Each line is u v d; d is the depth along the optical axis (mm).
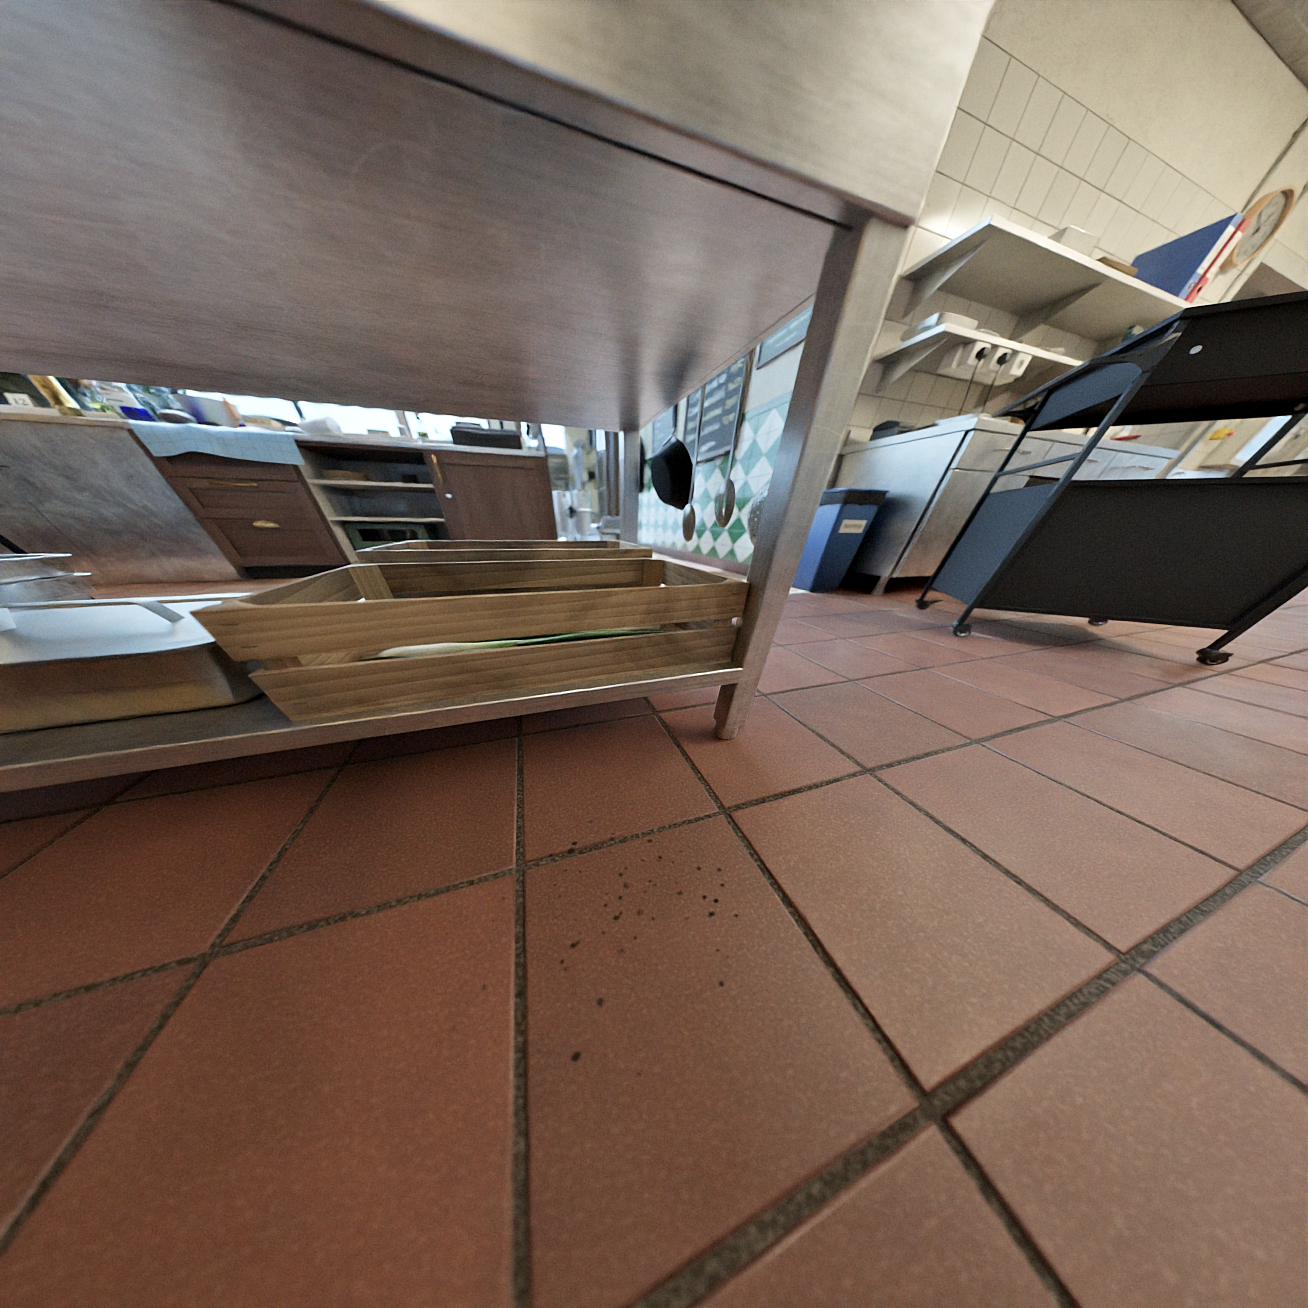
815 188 190
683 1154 187
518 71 143
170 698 302
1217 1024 241
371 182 191
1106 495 787
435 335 352
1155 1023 240
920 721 604
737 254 238
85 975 255
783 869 342
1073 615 927
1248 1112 204
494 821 390
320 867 336
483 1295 152
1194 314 612
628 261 247
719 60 155
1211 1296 155
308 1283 154
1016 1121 199
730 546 2313
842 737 555
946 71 177
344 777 452
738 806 419
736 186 192
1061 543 862
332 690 303
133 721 305
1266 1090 212
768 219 210
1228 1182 182
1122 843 377
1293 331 590
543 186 192
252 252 244
